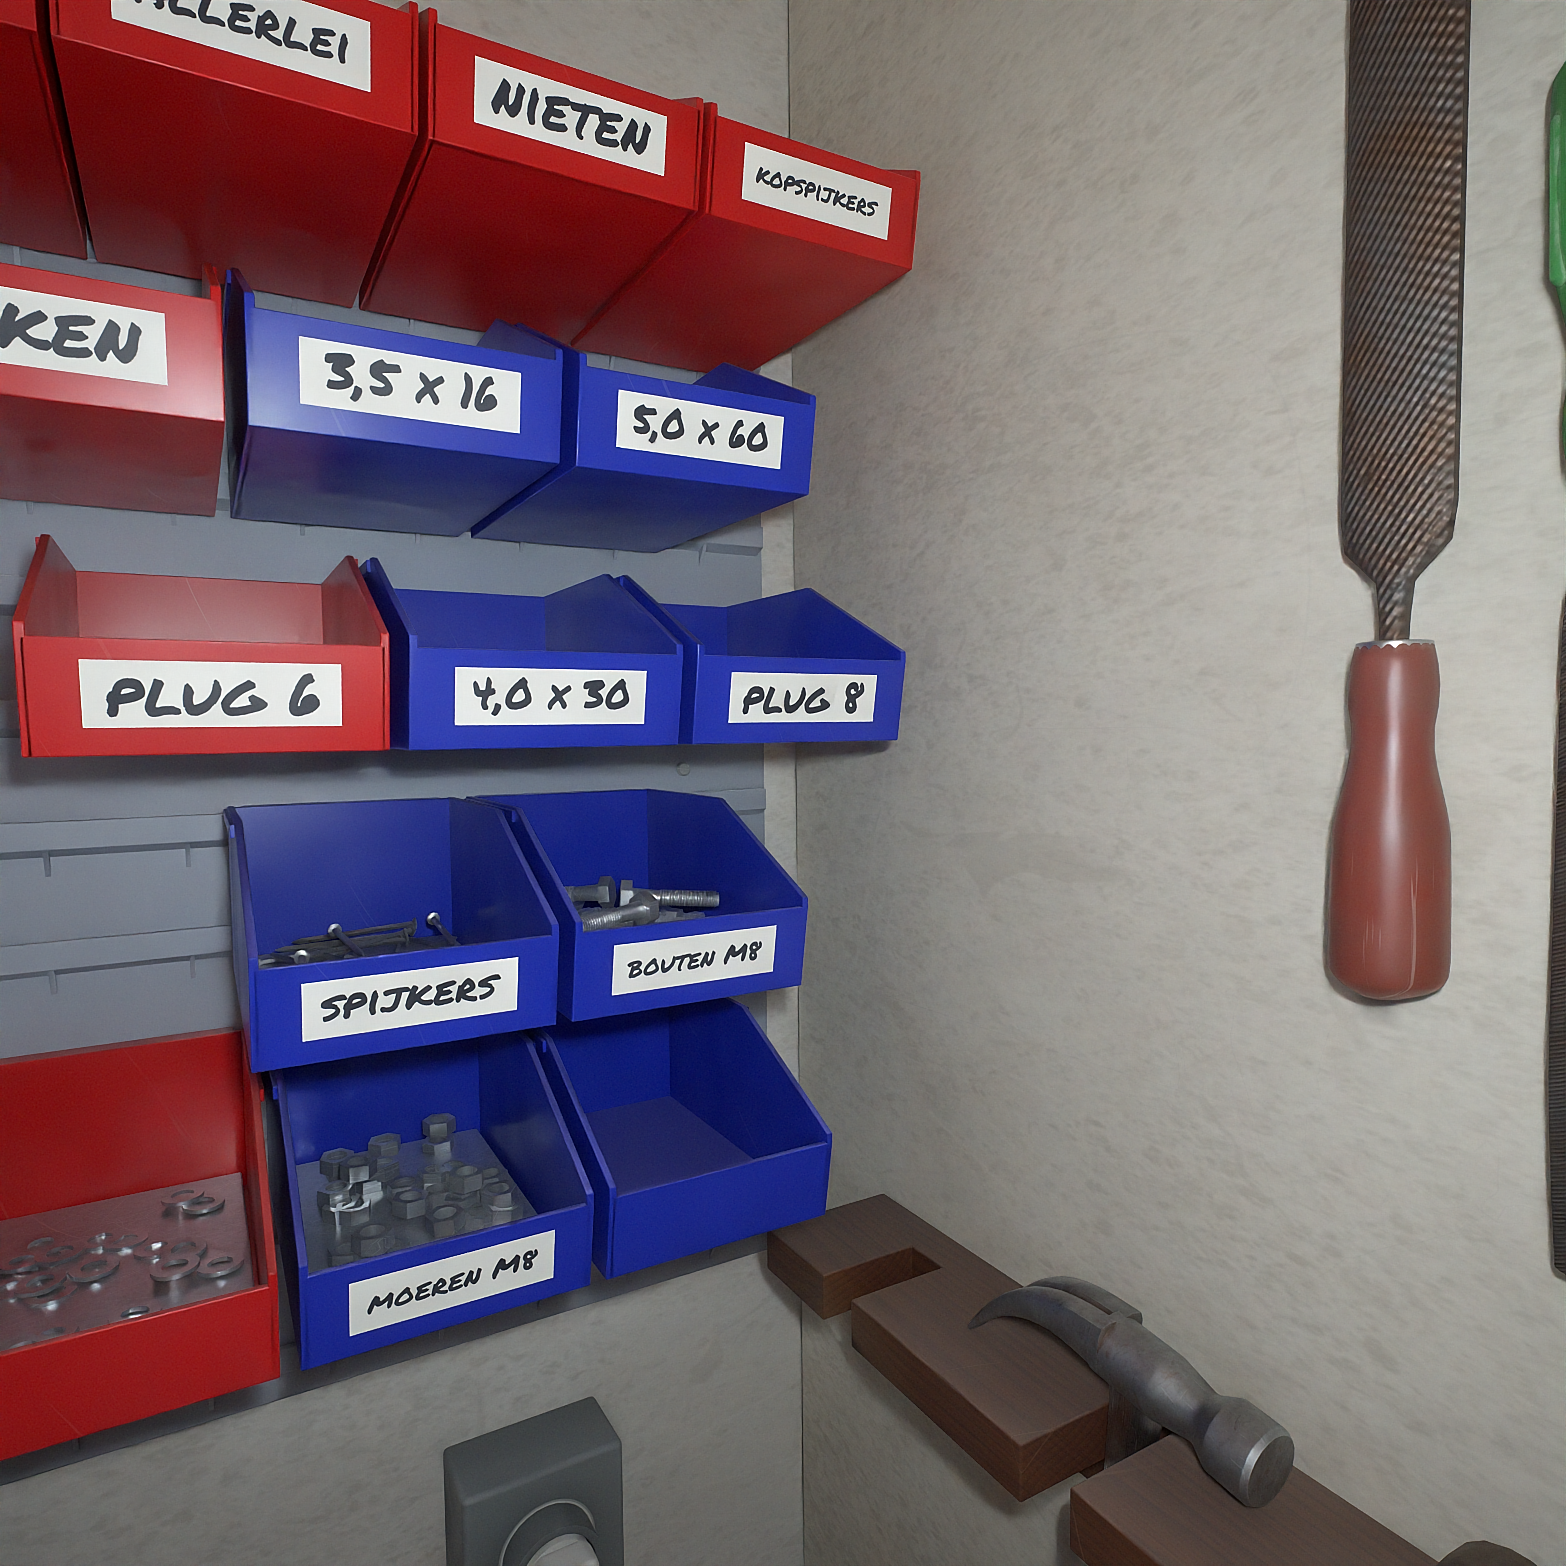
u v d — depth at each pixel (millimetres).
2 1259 384
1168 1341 393
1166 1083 389
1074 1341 379
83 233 404
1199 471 367
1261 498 346
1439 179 276
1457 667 295
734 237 406
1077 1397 384
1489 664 287
